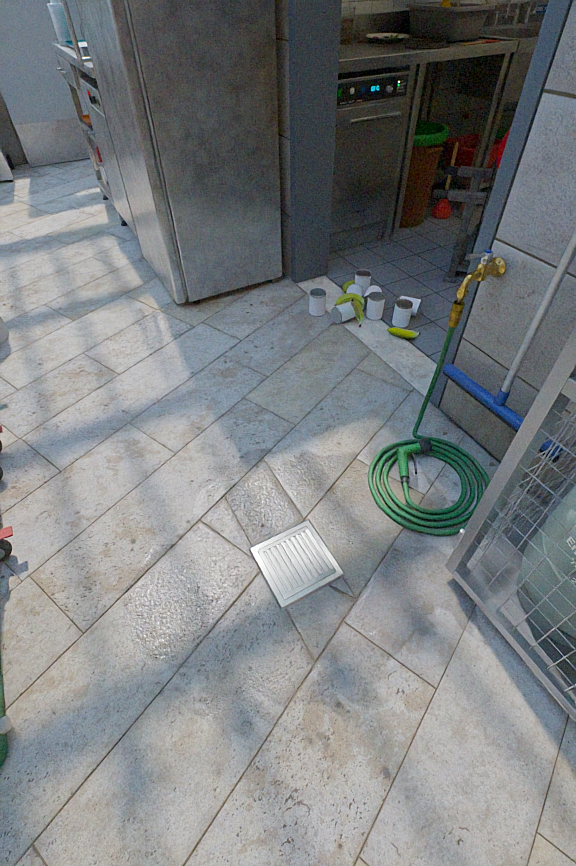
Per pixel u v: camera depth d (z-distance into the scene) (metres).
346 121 2.122
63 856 0.860
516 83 2.508
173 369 1.896
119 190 2.509
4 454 1.580
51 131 3.771
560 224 1.047
